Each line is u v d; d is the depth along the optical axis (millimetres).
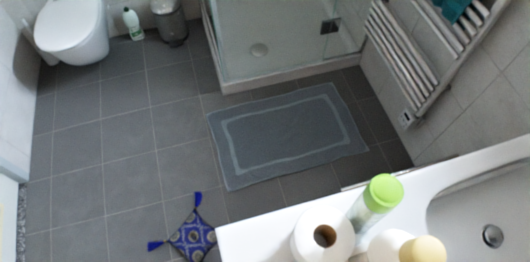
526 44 856
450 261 712
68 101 1831
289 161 1640
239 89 1851
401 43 1349
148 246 1440
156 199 1548
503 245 731
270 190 1573
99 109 1802
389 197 461
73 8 1553
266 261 611
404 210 660
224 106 1813
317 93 1847
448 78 1147
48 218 1492
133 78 1910
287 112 1780
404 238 418
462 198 781
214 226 1487
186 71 1935
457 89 1206
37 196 1546
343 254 526
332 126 1739
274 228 642
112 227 1479
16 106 1625
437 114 1367
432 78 1209
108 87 1878
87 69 1949
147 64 1963
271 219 651
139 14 2001
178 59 1982
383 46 1498
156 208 1527
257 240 630
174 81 1898
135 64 1964
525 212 766
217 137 1699
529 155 723
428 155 1506
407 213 656
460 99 1204
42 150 1673
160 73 1928
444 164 710
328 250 529
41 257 1400
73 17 1518
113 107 1808
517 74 917
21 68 1747
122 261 1405
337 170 1625
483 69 1051
